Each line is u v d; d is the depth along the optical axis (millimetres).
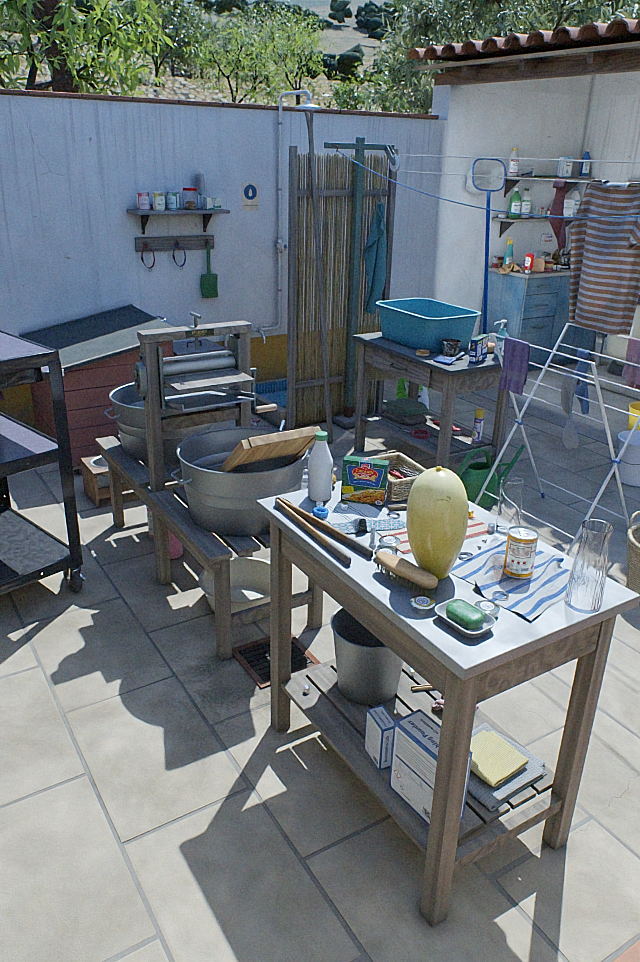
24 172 4435
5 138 4322
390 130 5627
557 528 3879
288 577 2250
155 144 4771
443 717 1637
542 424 5382
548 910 1910
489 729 2193
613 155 6469
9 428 3112
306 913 1886
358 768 2067
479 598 1730
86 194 4659
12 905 1885
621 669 2822
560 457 4799
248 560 3269
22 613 3057
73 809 2162
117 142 4648
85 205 4679
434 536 1709
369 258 4882
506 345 3488
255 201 5258
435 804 1732
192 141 4886
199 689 2653
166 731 2459
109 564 3431
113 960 1767
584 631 1749
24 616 3038
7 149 4347
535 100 6248
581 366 3745
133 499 3769
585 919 1890
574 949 1817
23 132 4360
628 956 1806
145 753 2367
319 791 2245
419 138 5785
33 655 2810
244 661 2795
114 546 3586
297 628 3010
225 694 2633
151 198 4877
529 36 4841
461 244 6373
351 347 5048
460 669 1501
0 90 4212
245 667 2762
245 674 2737
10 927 1832
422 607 1657
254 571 3274
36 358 2724
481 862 2036
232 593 3223
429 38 8695
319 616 2992
